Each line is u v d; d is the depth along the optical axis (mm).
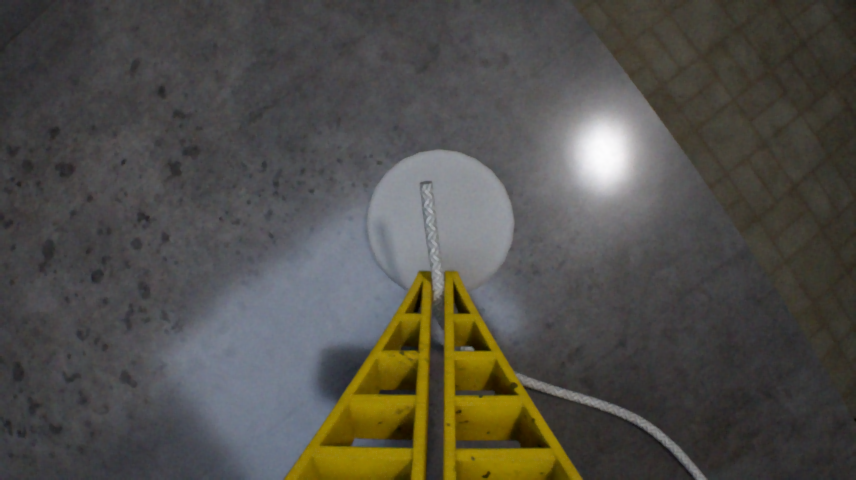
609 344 190
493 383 136
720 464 187
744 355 188
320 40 195
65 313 197
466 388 137
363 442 192
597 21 942
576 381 190
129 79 198
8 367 197
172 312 195
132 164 197
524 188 192
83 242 197
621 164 191
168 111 197
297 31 196
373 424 124
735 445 187
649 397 189
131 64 198
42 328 197
